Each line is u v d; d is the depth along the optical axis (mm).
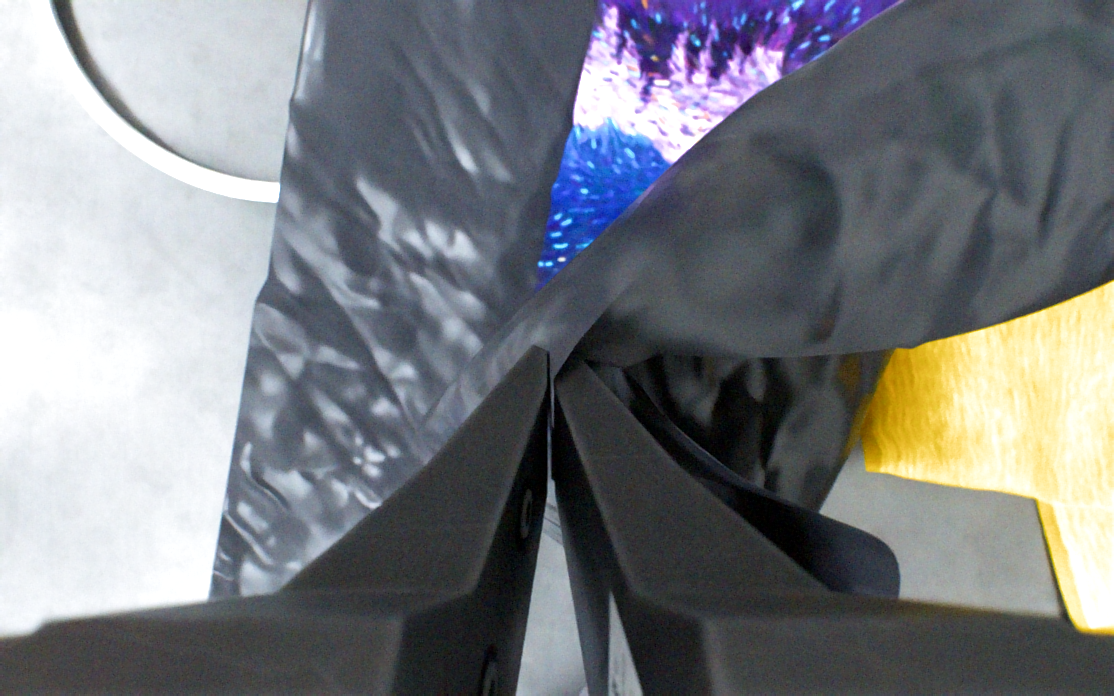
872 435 255
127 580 270
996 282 159
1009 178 156
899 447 254
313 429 260
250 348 257
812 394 225
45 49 252
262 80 252
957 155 153
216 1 250
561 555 267
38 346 262
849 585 209
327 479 262
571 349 114
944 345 251
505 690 96
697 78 246
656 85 245
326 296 254
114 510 267
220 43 251
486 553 78
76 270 259
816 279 140
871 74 158
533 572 112
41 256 259
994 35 160
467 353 258
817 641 50
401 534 81
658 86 245
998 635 51
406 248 251
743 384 220
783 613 54
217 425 264
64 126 254
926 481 263
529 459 100
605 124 245
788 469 230
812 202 142
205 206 256
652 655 67
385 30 232
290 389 259
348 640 51
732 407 221
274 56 251
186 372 262
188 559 269
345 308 255
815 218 141
